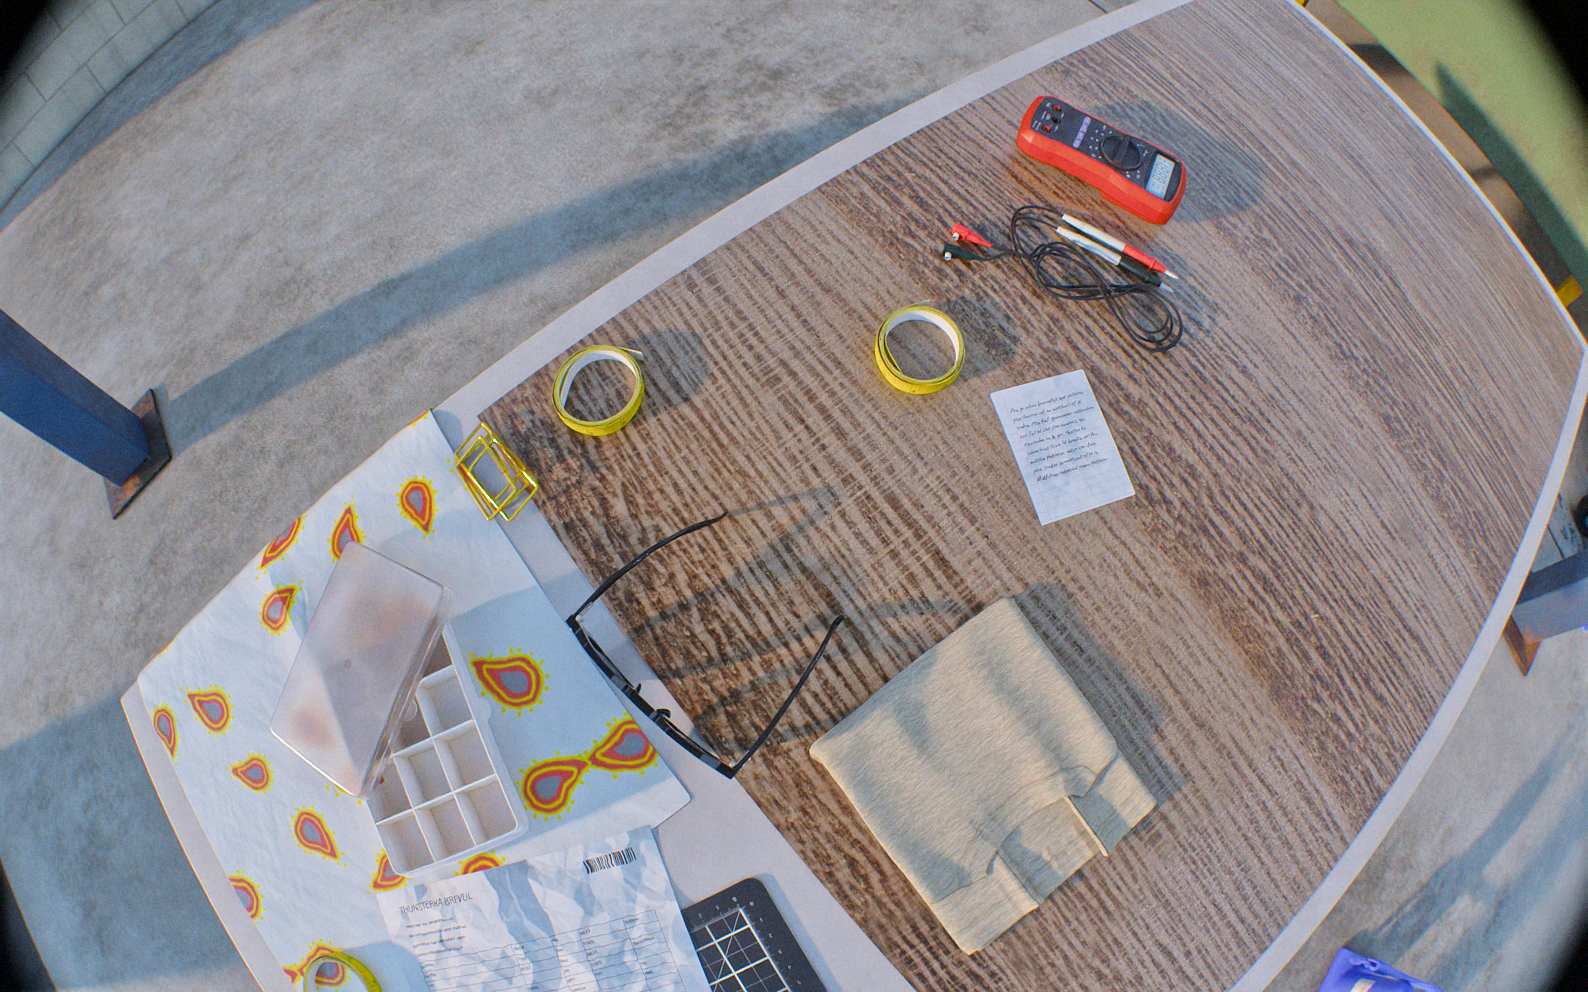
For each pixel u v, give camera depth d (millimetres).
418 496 579
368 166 1608
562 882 504
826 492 583
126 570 1327
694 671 546
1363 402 614
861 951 495
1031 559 570
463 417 600
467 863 506
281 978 469
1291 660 548
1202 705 539
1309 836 507
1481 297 663
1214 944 486
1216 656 550
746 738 534
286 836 503
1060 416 601
